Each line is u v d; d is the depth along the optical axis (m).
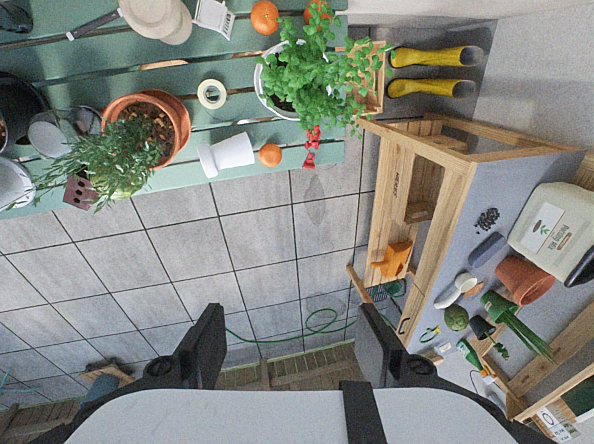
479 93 1.013
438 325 1.019
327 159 0.591
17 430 1.828
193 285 1.646
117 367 1.852
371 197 1.570
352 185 1.490
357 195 1.538
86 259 1.356
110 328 1.704
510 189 0.653
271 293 1.853
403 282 1.975
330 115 0.312
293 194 1.436
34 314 1.483
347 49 0.245
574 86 0.676
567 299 0.797
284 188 1.402
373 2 0.640
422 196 1.355
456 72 1.105
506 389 1.043
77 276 1.403
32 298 1.412
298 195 1.447
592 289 0.717
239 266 1.641
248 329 2.042
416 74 1.199
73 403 2.058
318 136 0.529
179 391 0.053
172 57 0.411
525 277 0.761
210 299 1.753
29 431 1.825
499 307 0.891
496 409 0.066
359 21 0.897
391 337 0.093
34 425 1.865
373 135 1.340
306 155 0.574
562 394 0.724
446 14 0.792
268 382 2.142
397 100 1.257
